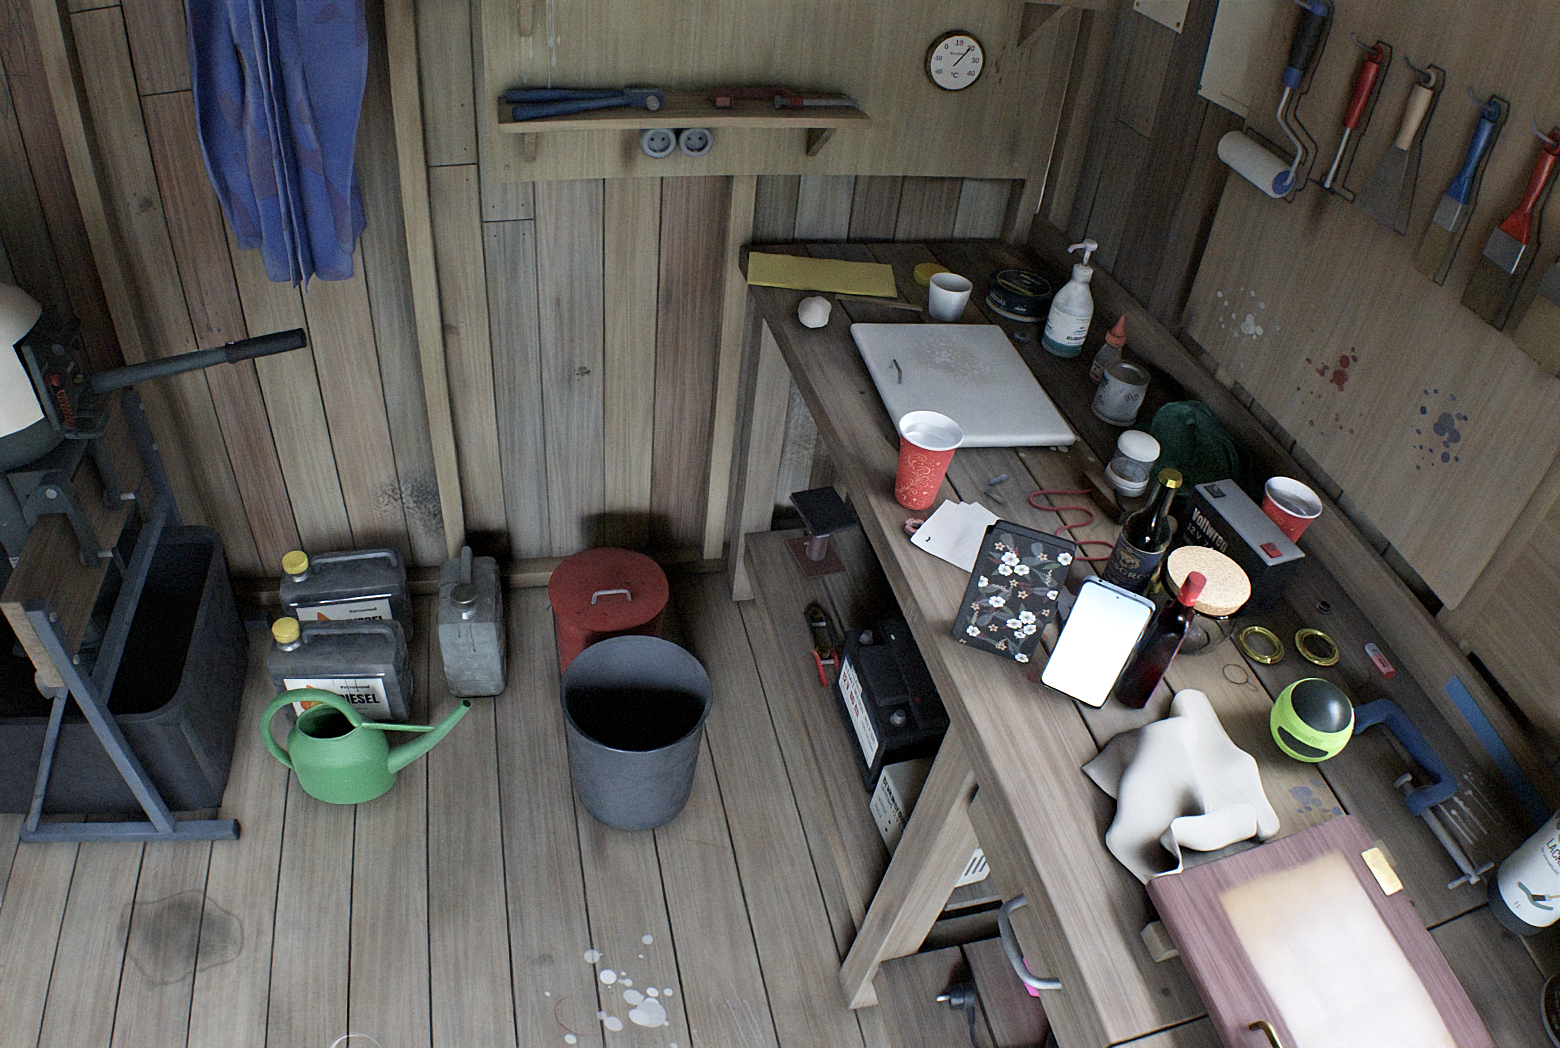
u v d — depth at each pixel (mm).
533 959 1586
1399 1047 611
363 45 1314
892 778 1494
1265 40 1194
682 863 1749
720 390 2024
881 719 1552
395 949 1583
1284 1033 637
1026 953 908
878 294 1646
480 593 1948
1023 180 1806
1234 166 1189
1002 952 1383
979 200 1871
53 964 1483
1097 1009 704
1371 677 983
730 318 1915
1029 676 995
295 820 1776
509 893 1686
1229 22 1262
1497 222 819
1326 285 1098
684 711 1838
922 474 1161
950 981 1348
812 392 1421
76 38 1398
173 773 1670
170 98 1500
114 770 1642
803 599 1992
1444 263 902
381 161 1647
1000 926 879
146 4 1389
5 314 1263
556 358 1969
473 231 1764
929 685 1580
